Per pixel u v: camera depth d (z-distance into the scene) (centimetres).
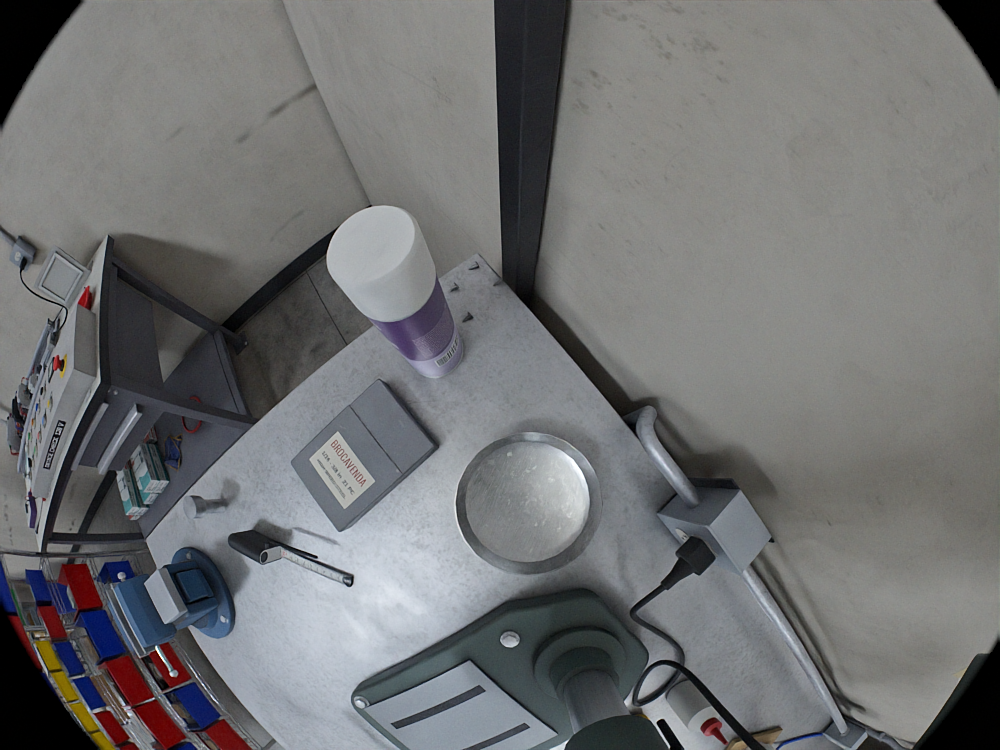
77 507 84.8
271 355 135.2
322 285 144.1
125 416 54.2
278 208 110.0
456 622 32.4
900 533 12.3
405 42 28.9
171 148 56.8
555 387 39.8
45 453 27.3
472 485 35.4
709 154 15.0
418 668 27.9
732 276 19.5
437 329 29.2
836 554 20.9
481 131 32.6
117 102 28.1
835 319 13.7
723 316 22.5
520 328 41.7
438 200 60.8
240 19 40.3
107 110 26.6
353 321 139.1
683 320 27.0
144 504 91.6
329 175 115.5
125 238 61.8
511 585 33.7
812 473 21.1
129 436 58.5
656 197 20.9
